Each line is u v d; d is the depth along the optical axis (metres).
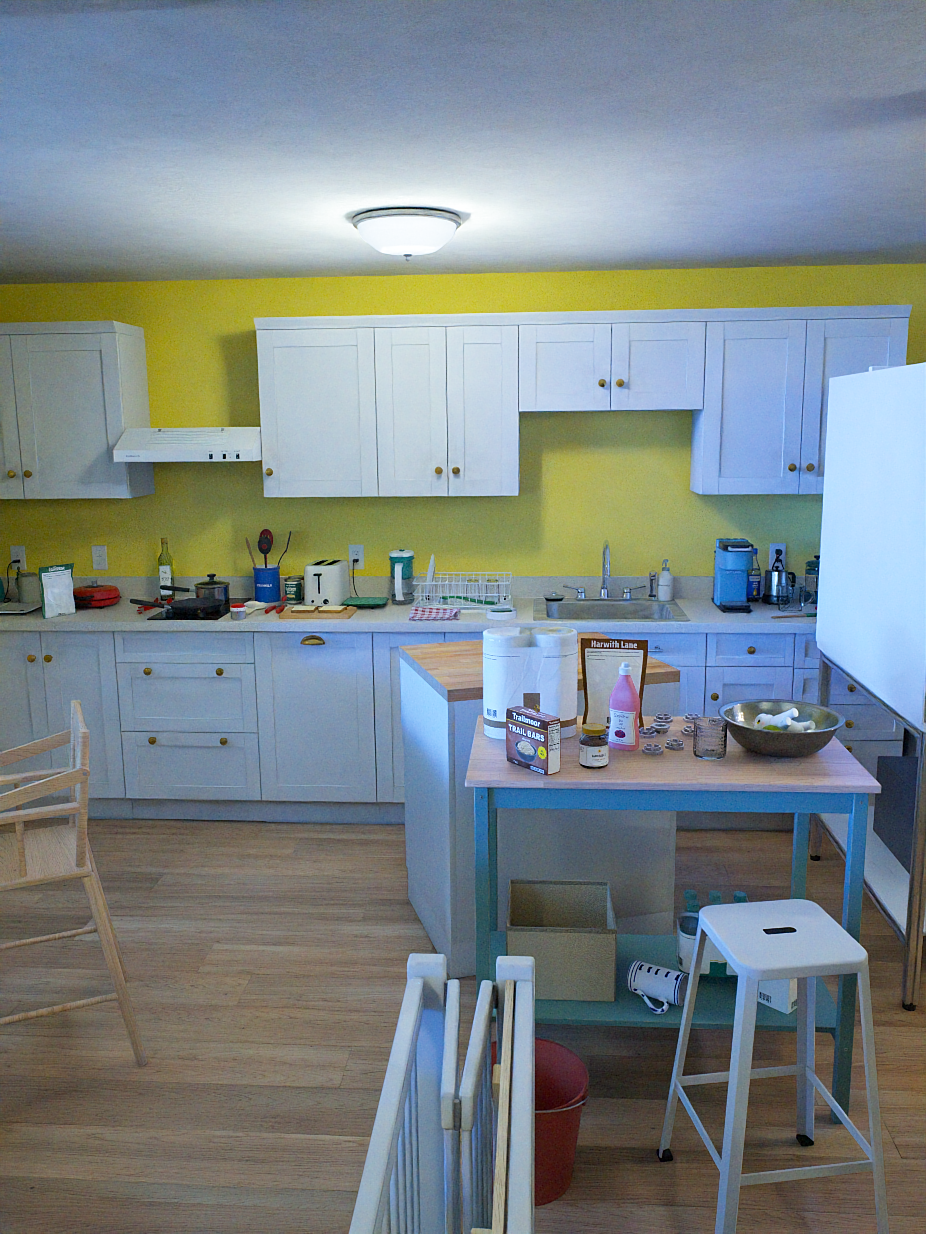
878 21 1.707
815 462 4.213
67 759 4.427
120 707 4.360
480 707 3.050
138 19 1.662
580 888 2.858
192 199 2.970
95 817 4.531
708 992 2.654
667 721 2.818
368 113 2.175
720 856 4.061
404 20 1.679
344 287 4.537
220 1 1.037
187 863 4.054
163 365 4.659
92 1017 2.998
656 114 2.206
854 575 3.418
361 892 3.784
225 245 3.723
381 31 1.725
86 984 3.177
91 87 1.990
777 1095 2.616
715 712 4.173
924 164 2.664
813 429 4.190
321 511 4.728
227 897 3.756
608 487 4.612
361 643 4.228
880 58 1.881
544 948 2.601
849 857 2.386
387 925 3.531
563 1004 2.607
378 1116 1.224
